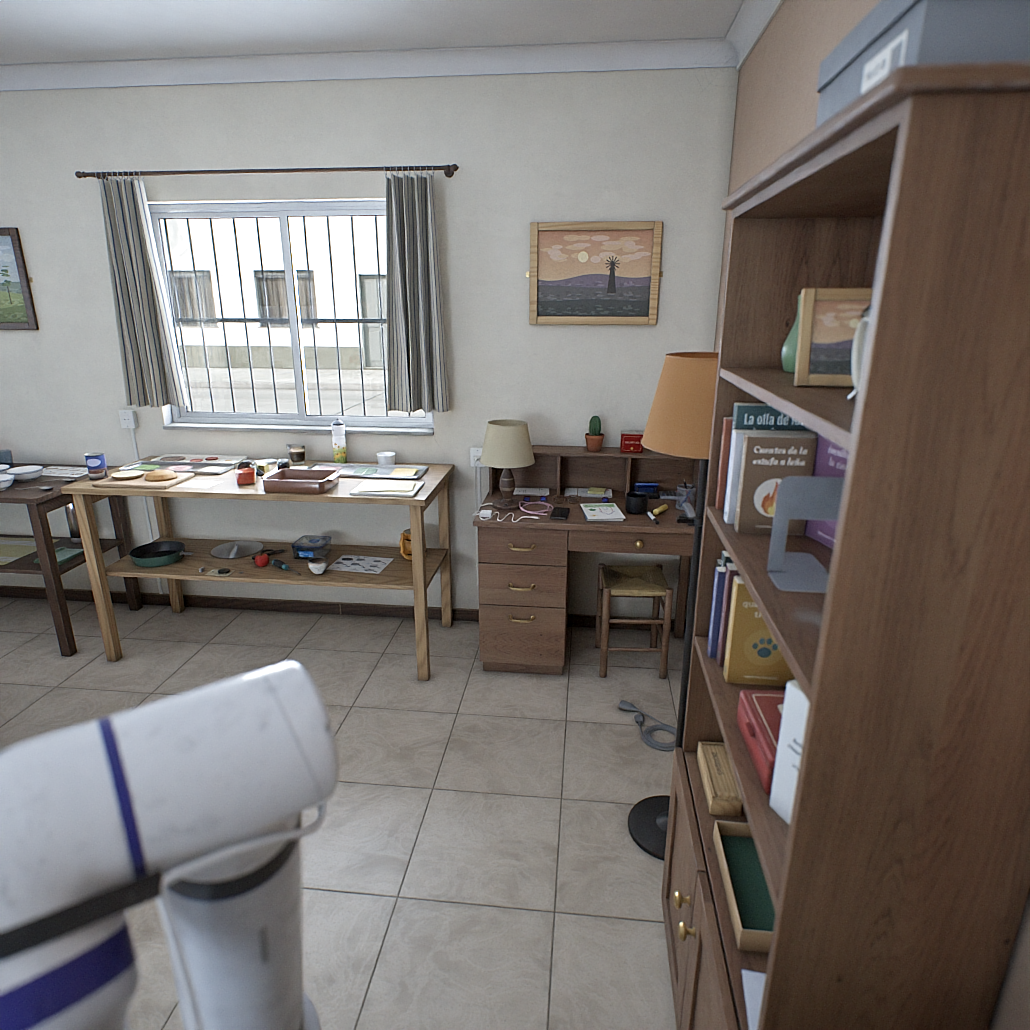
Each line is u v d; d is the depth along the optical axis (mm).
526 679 3018
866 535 691
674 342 3023
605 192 2867
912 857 804
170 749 467
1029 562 682
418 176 2805
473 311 3076
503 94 2796
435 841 2114
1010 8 620
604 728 2673
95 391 3395
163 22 2455
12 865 405
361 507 3432
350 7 2326
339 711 2780
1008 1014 847
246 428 3345
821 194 998
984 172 583
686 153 2789
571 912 1870
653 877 1984
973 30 628
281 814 513
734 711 1282
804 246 1296
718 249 2888
